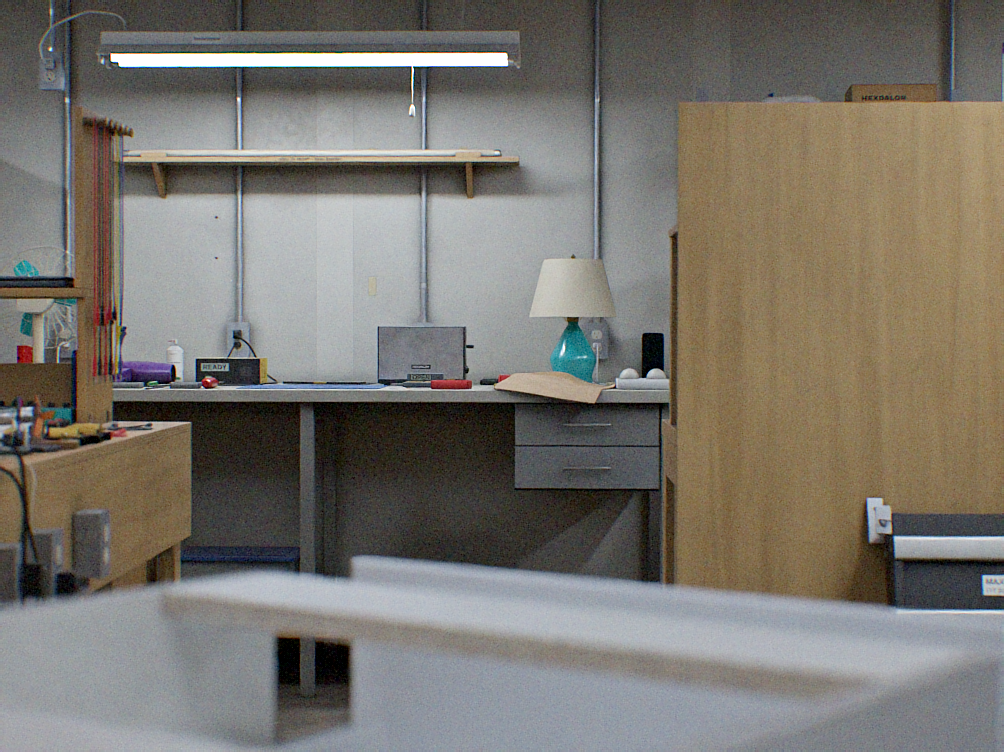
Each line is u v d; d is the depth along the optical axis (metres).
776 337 3.961
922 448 3.959
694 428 3.970
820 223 3.953
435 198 6.111
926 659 1.086
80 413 4.061
